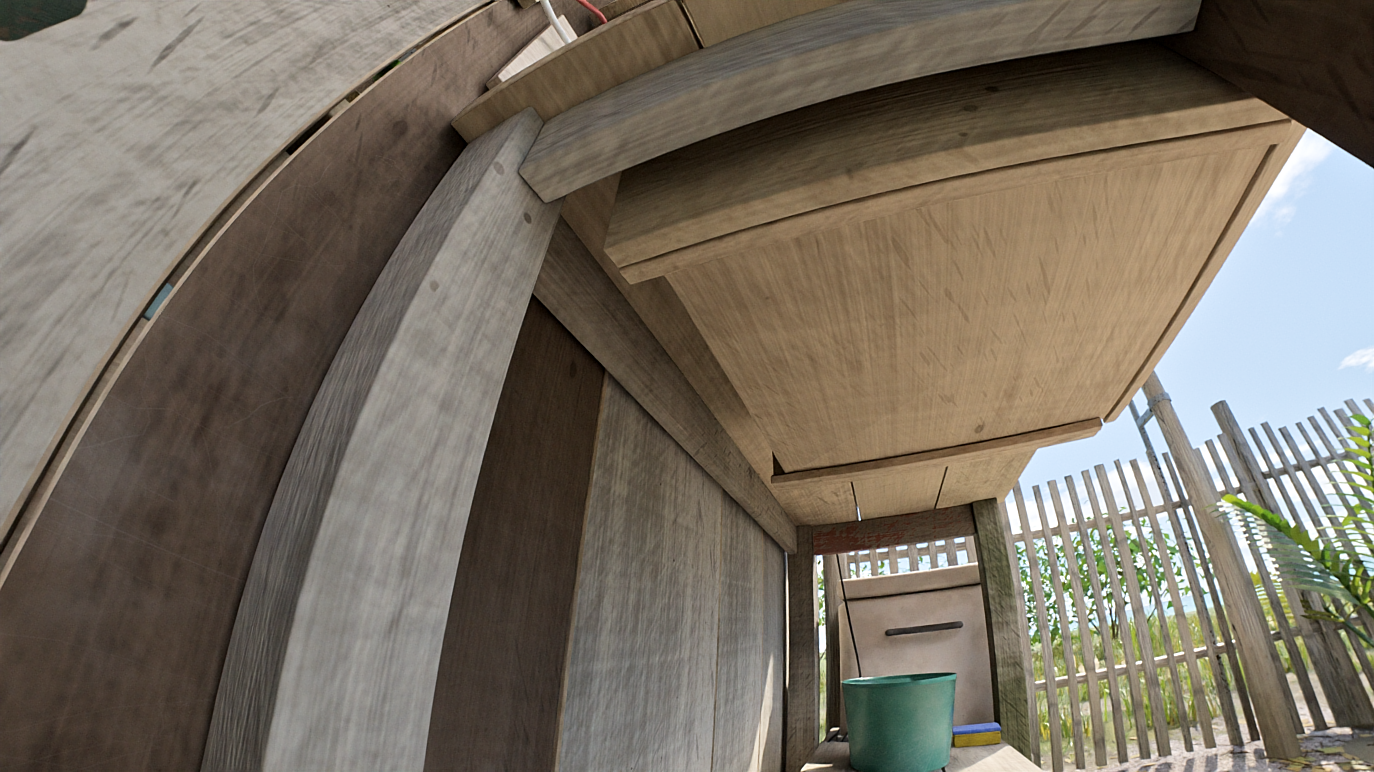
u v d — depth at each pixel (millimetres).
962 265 244
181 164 128
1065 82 159
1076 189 181
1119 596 1072
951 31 151
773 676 818
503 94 266
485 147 259
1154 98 127
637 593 422
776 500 896
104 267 101
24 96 70
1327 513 729
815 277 270
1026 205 199
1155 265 206
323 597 112
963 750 575
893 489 835
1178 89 122
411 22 261
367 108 228
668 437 560
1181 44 118
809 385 372
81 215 92
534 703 269
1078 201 187
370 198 230
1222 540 852
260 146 164
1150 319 247
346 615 118
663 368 488
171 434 123
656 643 433
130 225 110
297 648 100
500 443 303
